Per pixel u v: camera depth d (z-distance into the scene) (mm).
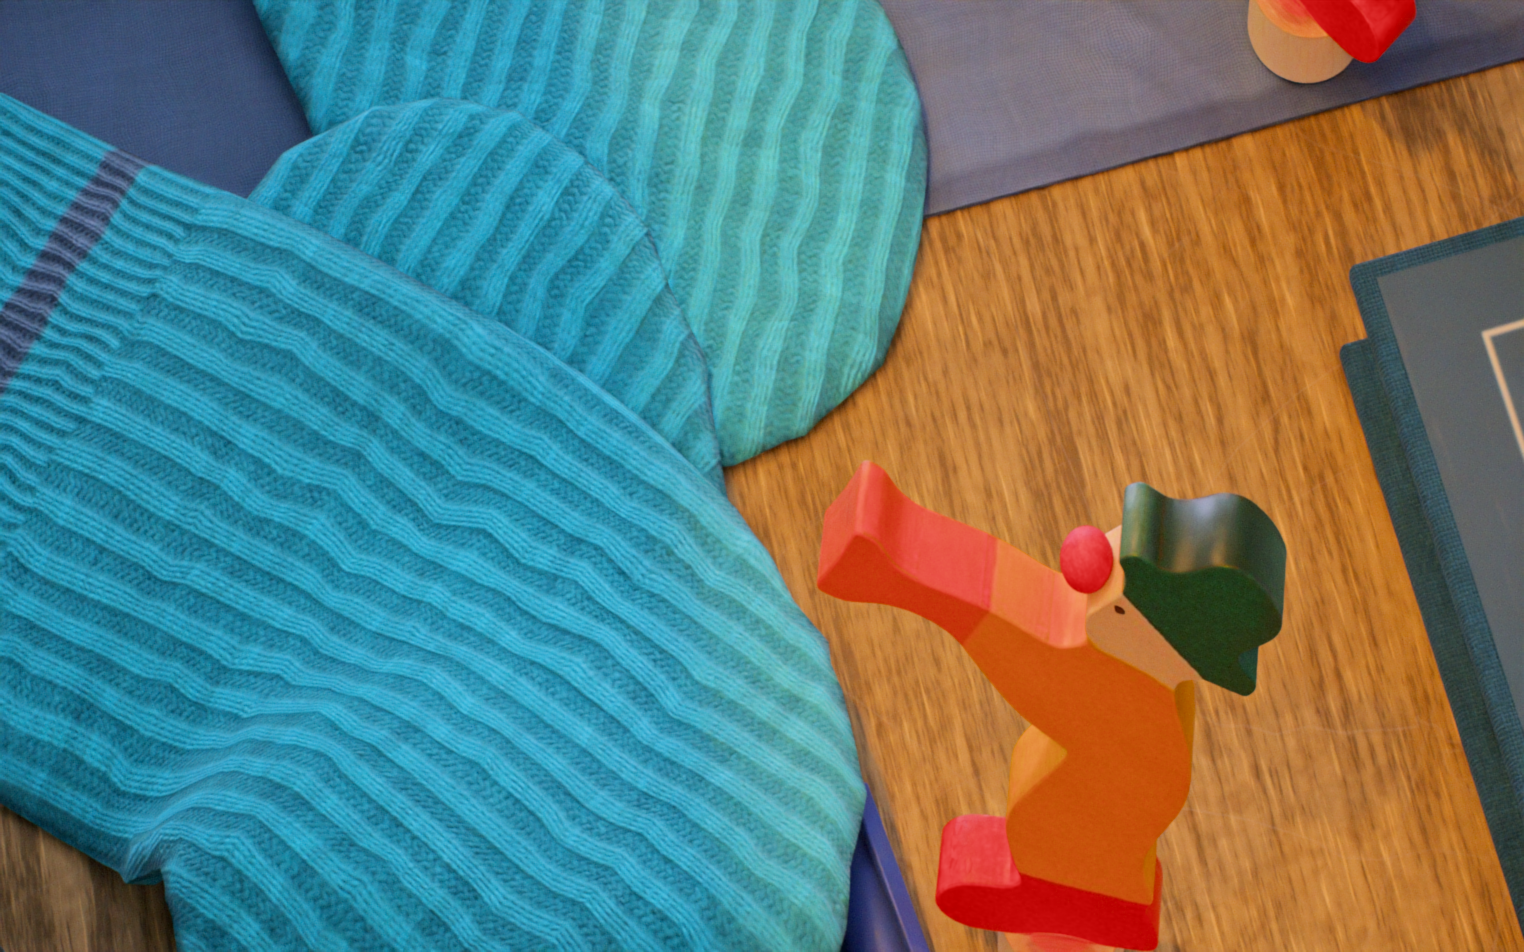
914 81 620
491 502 578
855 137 609
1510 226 587
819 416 594
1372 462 590
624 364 590
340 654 568
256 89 621
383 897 536
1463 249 585
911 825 568
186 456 584
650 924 537
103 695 572
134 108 620
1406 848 565
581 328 592
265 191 606
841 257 601
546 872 539
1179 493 590
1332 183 611
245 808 542
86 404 590
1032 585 508
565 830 543
